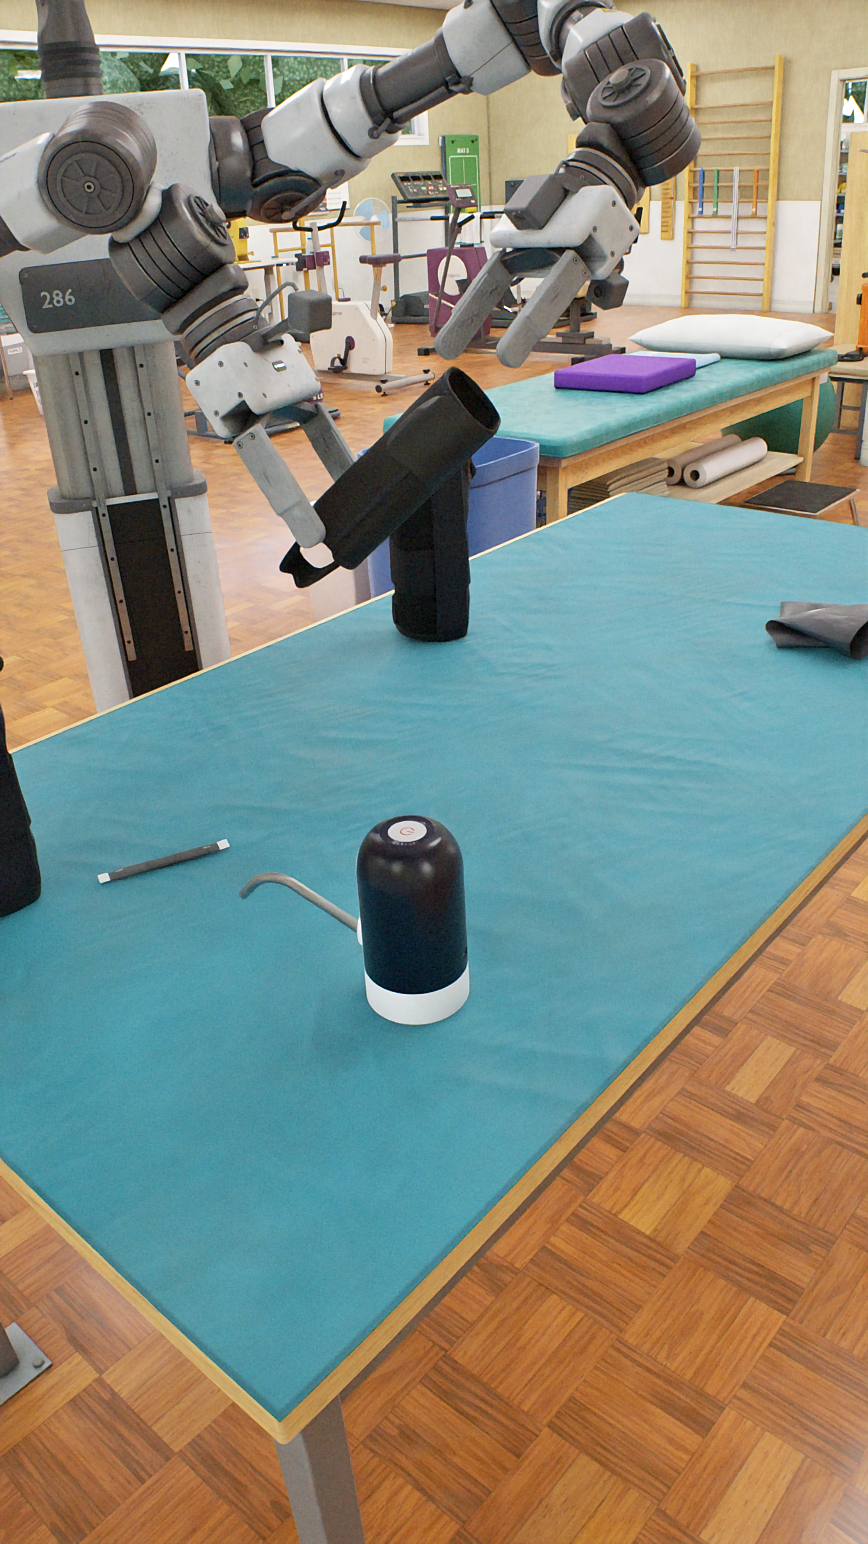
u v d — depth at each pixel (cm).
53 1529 113.9
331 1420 59.6
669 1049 84.2
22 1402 127.4
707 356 390.5
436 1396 126.4
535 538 168.1
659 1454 118.2
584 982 75.4
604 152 78.0
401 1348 132.2
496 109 1152.0
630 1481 115.7
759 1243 142.1
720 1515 111.6
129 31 834.0
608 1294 137.1
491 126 1165.0
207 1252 57.9
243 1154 63.7
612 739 107.3
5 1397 127.6
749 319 405.5
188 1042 72.4
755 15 938.9
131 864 92.2
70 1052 72.2
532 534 170.0
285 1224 59.2
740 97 978.4
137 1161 63.7
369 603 146.5
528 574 153.2
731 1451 117.7
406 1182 61.3
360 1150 63.5
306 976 77.7
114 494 142.0
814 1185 149.7
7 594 400.2
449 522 124.9
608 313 1080.6
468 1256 59.5
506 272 84.1
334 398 729.9
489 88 104.6
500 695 118.0
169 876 90.2
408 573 127.6
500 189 1191.5
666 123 77.7
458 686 120.8
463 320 83.4
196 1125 65.9
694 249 1073.0
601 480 361.5
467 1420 123.5
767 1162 153.9
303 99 110.0
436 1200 60.1
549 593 145.8
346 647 132.9
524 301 1036.3
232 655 334.9
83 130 68.8
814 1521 110.3
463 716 113.9
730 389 357.6
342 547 80.0
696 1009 75.4
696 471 402.3
